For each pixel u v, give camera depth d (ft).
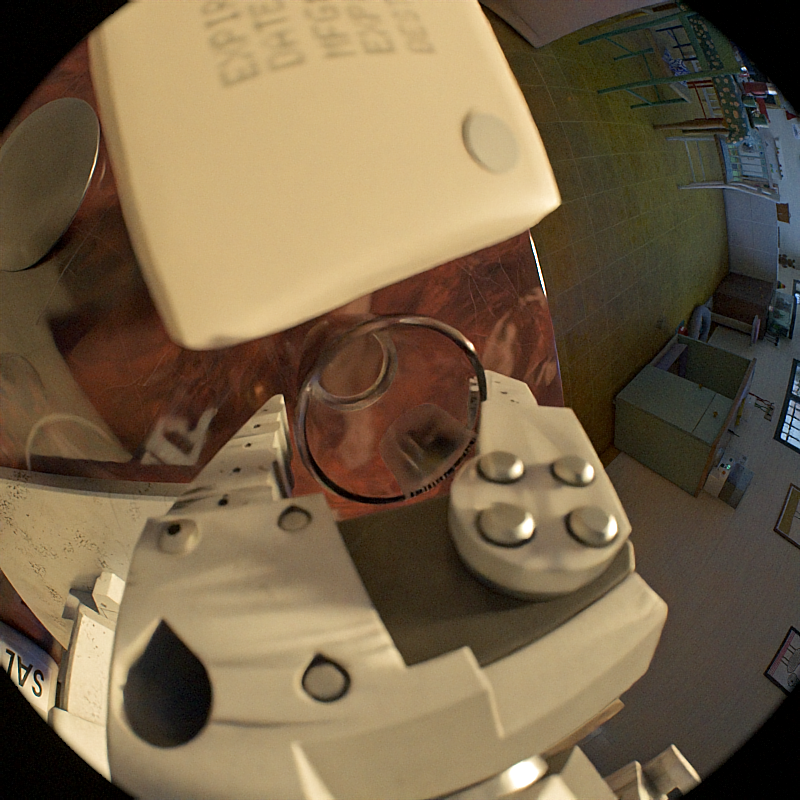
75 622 0.190
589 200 3.979
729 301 6.928
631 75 3.221
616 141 3.744
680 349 6.185
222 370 0.352
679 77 1.757
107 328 0.266
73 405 0.268
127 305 0.271
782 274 7.620
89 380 0.272
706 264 6.701
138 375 0.305
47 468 0.262
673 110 4.007
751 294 6.253
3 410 0.199
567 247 4.128
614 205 4.228
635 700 2.475
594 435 6.238
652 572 4.115
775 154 4.587
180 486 0.359
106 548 0.302
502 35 2.356
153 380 0.316
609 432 6.532
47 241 0.172
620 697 2.662
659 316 5.980
